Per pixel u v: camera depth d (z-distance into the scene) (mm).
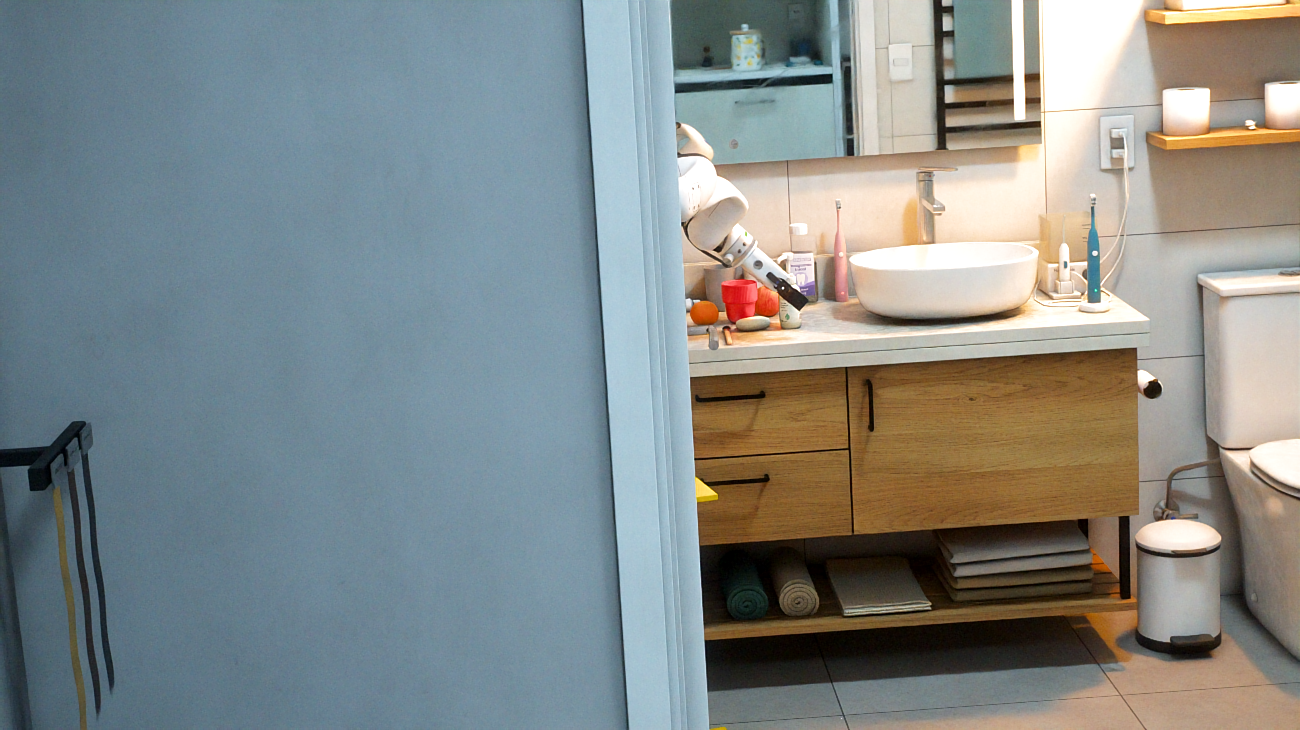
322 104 2387
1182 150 5026
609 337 2442
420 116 2394
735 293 4764
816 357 4574
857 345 4573
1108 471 4680
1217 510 5208
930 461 4657
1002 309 4666
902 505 4674
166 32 2363
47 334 2424
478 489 2484
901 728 4542
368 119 2392
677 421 2639
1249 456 4813
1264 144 5032
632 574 2500
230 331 2433
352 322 2437
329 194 2407
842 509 4670
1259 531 4885
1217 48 4982
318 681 2521
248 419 2455
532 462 2480
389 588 2503
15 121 2375
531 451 2477
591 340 2454
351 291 2430
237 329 2433
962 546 4852
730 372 4572
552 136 2405
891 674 4857
